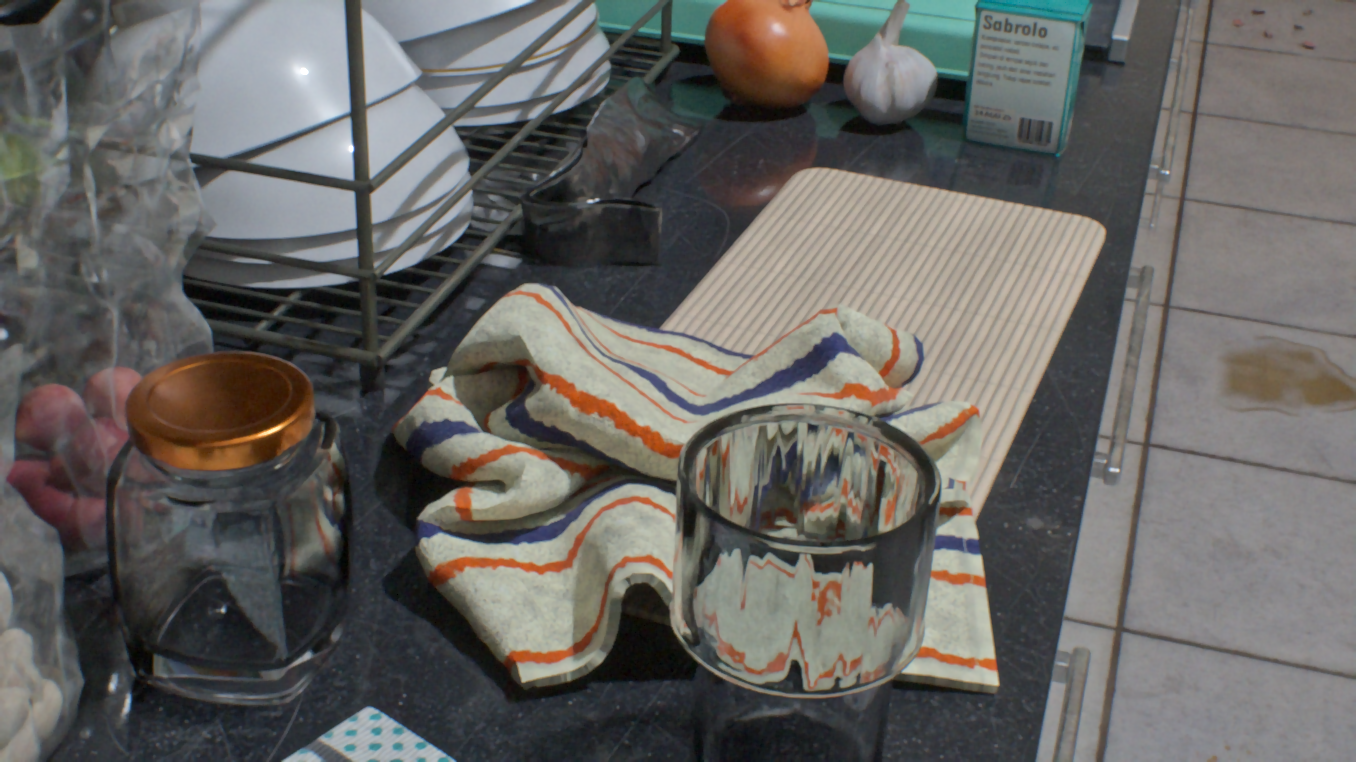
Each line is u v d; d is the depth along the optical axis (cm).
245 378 62.2
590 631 65.0
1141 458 230.5
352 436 78.5
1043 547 73.0
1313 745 184.2
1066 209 101.3
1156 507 220.7
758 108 112.8
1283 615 202.8
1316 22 380.4
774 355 75.9
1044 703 64.9
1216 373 249.7
